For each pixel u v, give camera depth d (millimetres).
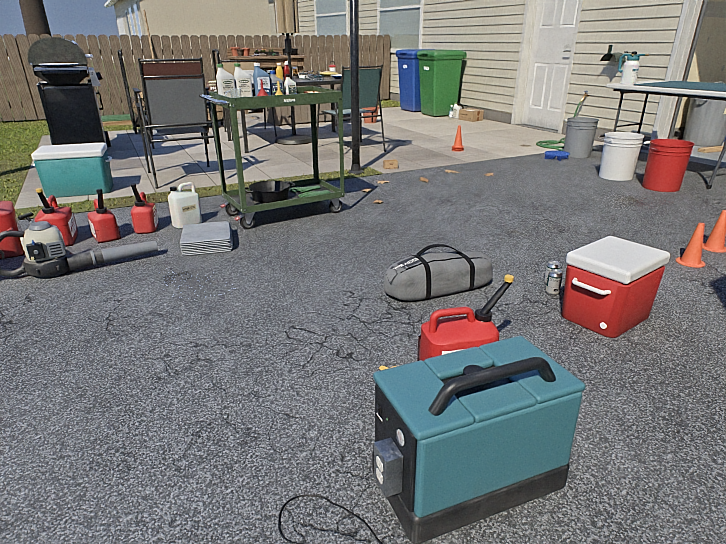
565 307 2310
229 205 3670
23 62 7524
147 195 4199
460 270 2499
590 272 2172
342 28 11639
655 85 4470
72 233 3219
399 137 6527
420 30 8935
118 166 5138
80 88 5200
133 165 5177
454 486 1248
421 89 8248
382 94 10170
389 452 1245
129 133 6889
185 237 3066
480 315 1876
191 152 5753
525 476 1345
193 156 5560
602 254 2195
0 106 7596
